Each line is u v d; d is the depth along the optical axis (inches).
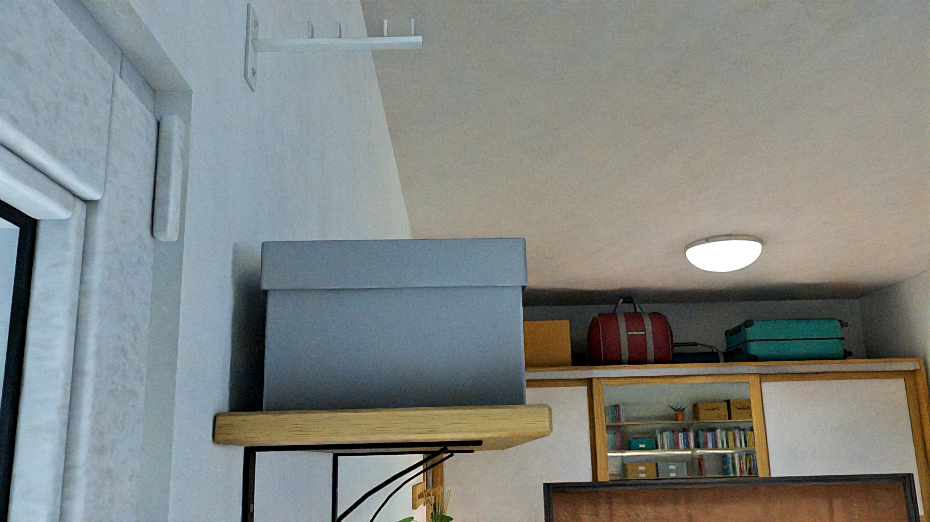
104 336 16.58
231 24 26.37
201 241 22.76
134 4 18.35
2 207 15.01
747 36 70.54
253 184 28.76
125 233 17.75
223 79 25.31
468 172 101.74
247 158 28.01
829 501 153.27
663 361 166.23
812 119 88.41
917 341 167.58
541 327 166.25
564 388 164.24
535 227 126.44
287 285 25.58
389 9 64.89
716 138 92.98
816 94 82.29
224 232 25.03
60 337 15.59
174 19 20.97
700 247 136.03
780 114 86.89
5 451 14.92
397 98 80.68
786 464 161.13
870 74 78.24
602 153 96.61
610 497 153.32
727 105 84.31
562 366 164.24
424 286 25.79
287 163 34.67
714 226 128.51
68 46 15.32
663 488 151.92
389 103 81.75
